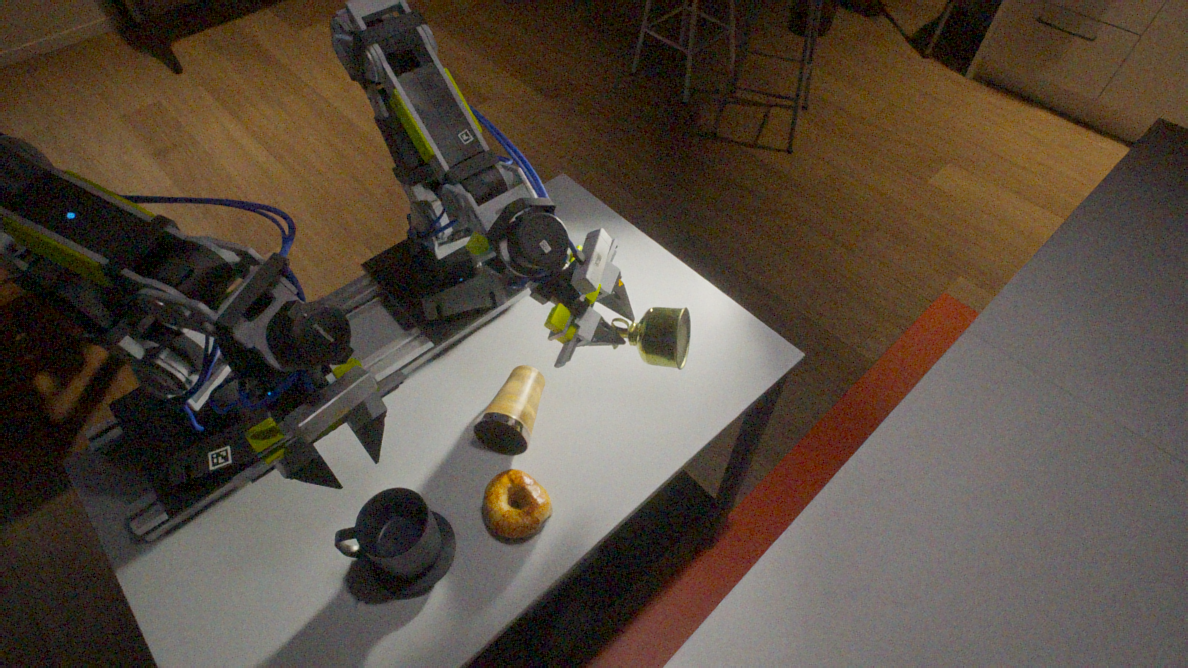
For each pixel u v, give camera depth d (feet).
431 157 2.539
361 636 2.583
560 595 4.814
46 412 6.596
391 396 3.238
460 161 2.555
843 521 2.892
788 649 2.584
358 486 2.956
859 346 7.082
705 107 9.672
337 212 8.329
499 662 4.549
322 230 8.136
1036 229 8.144
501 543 2.801
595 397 3.235
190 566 2.747
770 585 2.729
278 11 11.298
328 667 2.518
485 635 2.584
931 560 2.792
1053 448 3.107
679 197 8.502
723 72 10.217
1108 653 2.582
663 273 3.726
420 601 2.661
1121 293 3.677
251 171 8.799
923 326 7.243
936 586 2.729
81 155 8.984
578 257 2.542
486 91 9.912
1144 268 3.789
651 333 2.788
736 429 6.476
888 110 9.619
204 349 2.563
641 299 3.611
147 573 2.731
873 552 2.812
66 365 6.932
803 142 9.179
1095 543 2.839
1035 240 8.031
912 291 7.545
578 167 8.860
